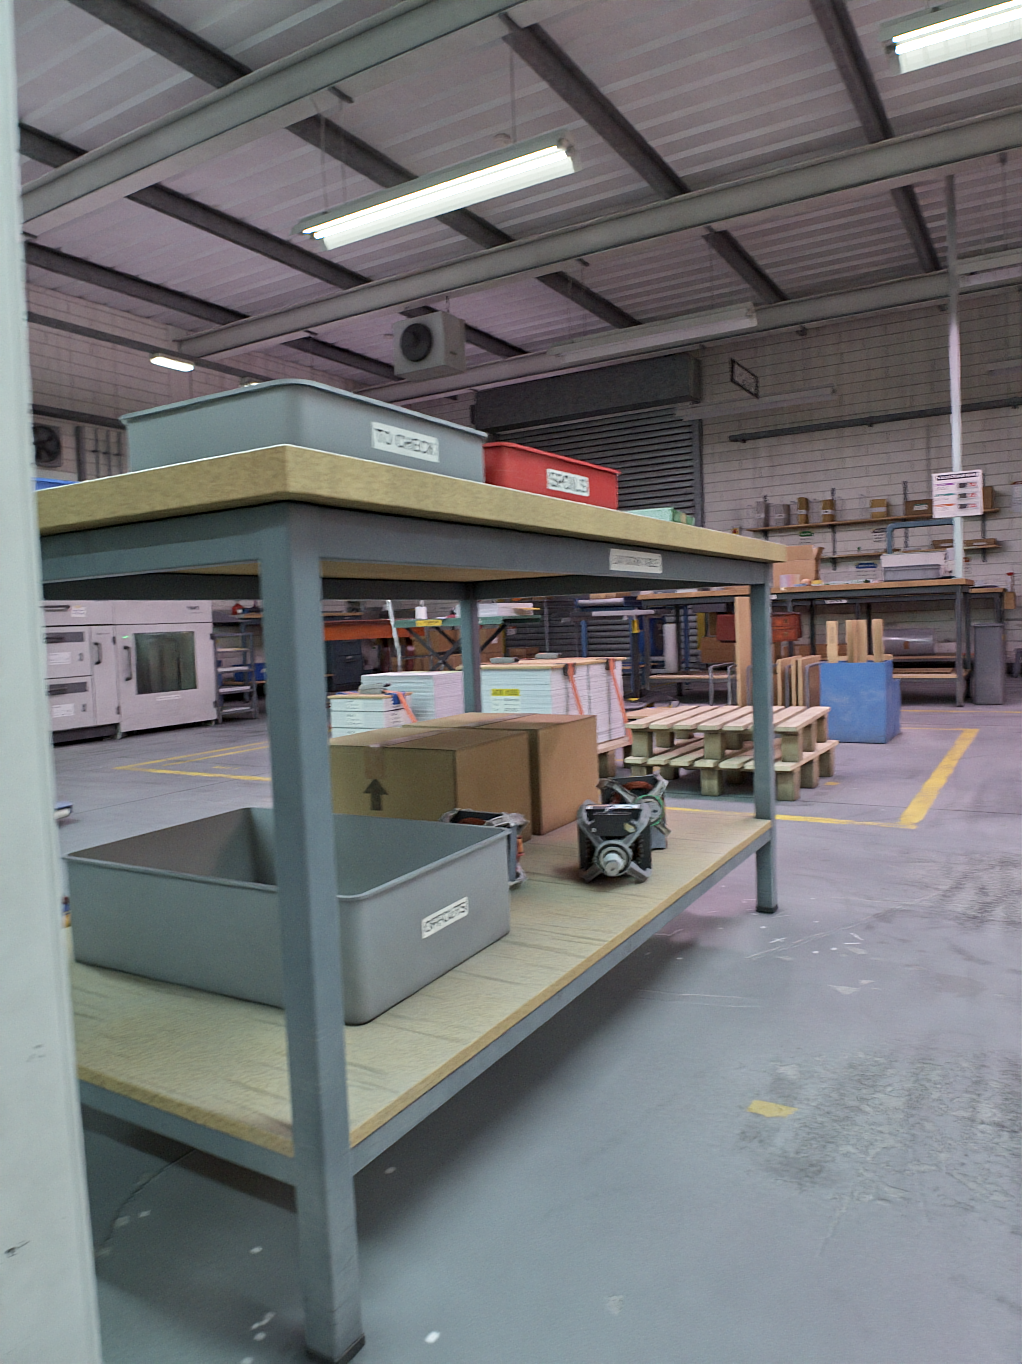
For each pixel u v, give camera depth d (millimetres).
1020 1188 1079
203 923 1212
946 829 2866
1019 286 7736
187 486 822
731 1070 1403
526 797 2004
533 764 2052
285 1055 1032
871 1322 883
